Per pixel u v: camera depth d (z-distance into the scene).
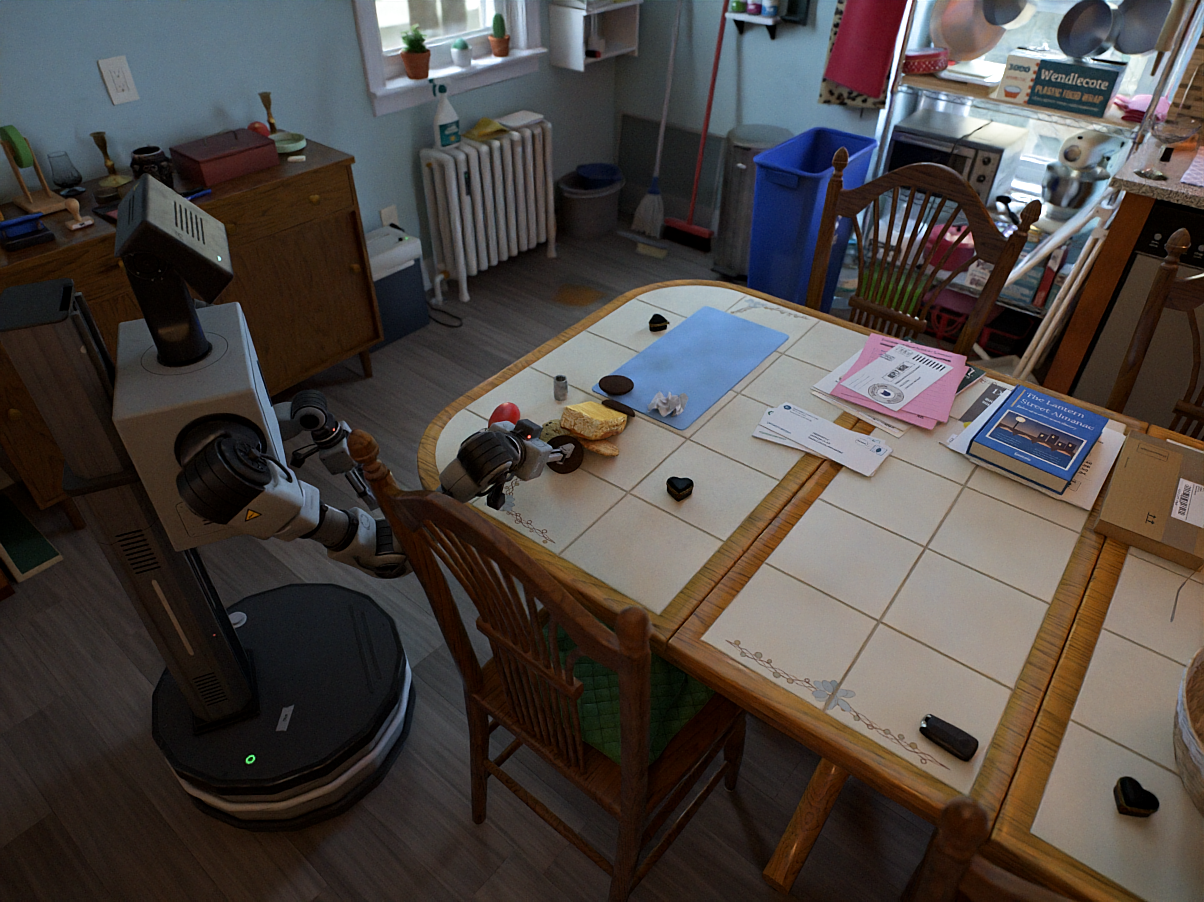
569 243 4.020
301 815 1.650
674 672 1.503
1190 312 1.641
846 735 1.075
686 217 4.102
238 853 1.685
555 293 3.612
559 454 1.392
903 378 1.717
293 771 1.556
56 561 2.314
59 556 2.315
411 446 2.751
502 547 0.901
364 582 2.273
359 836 1.716
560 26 3.524
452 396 2.983
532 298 3.574
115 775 1.816
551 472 1.489
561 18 3.500
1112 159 2.928
